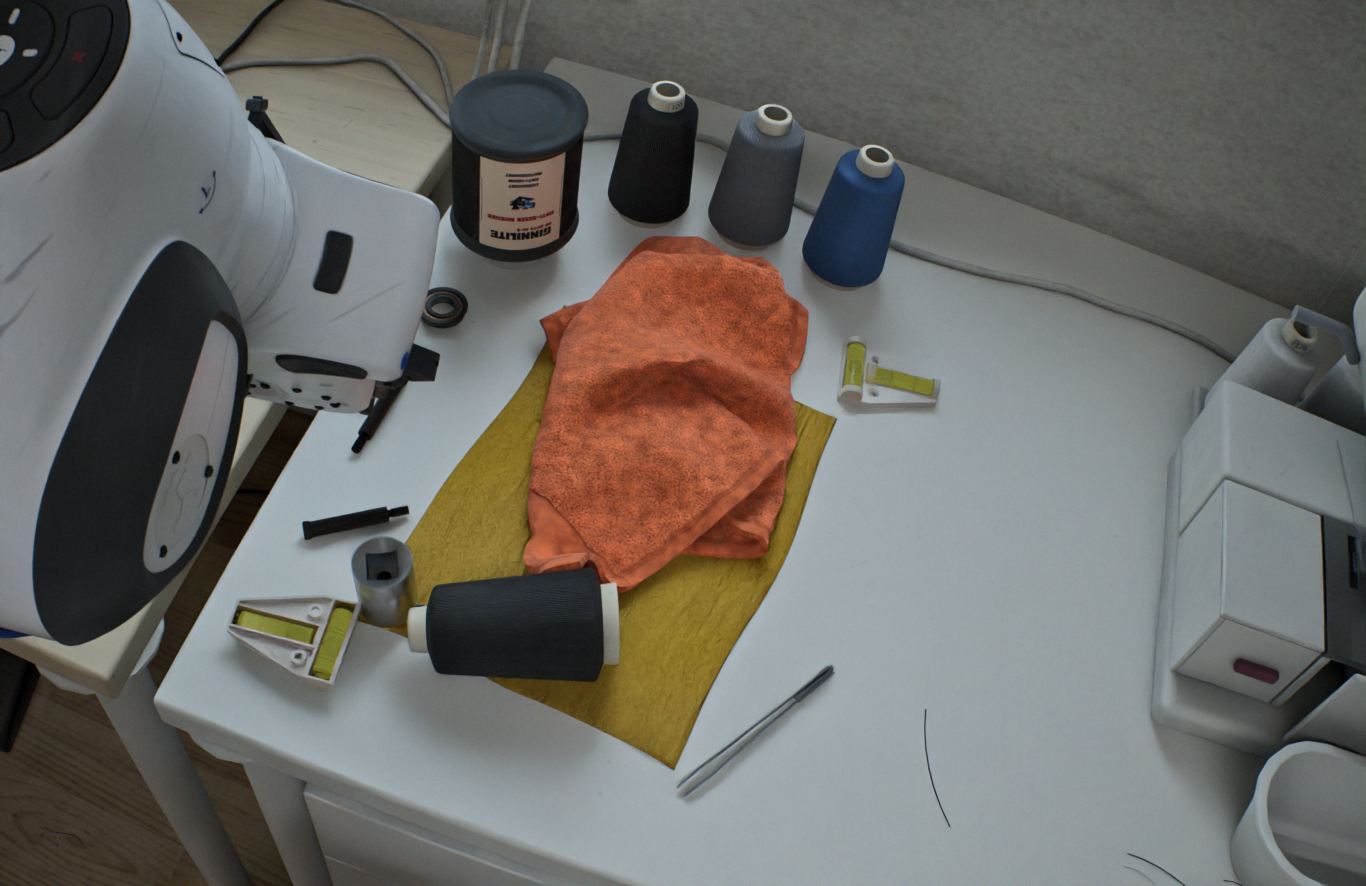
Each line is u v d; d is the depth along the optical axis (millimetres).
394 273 404
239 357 338
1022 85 942
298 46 981
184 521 326
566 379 758
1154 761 713
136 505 289
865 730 698
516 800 644
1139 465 848
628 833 643
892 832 664
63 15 253
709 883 633
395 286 404
